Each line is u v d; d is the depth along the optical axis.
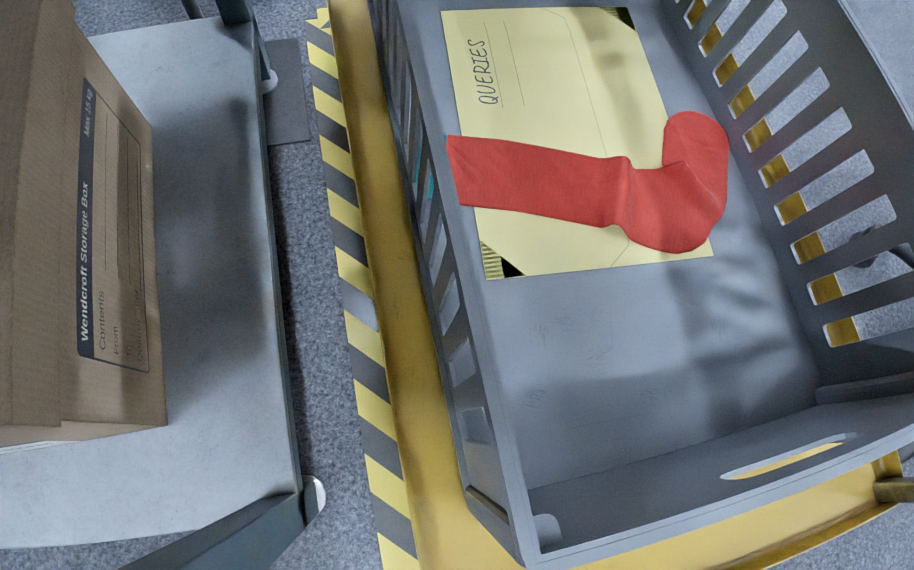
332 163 0.825
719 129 0.589
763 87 0.955
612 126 0.575
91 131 0.468
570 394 0.474
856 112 0.413
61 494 0.483
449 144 0.559
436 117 0.330
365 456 0.672
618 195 0.521
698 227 0.540
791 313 0.518
